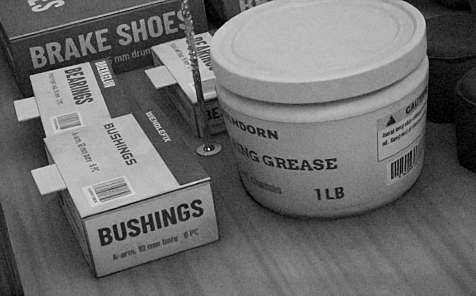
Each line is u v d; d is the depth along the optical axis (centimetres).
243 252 54.5
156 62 70.2
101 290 53.5
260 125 53.6
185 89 64.9
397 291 50.4
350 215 55.6
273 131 53.4
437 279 50.7
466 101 56.5
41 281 54.7
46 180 55.8
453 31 62.4
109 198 53.6
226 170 61.2
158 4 72.1
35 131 68.0
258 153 54.9
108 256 54.0
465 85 57.1
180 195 53.9
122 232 53.7
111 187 54.4
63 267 55.5
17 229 59.0
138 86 71.3
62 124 63.3
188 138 64.8
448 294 49.7
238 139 55.7
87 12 71.8
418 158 56.4
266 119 53.2
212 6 76.5
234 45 55.8
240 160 56.8
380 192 55.2
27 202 61.2
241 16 58.6
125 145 57.7
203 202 54.4
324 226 55.4
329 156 53.4
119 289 53.3
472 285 50.0
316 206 55.1
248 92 53.1
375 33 55.0
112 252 53.9
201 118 62.1
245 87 53.1
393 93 53.0
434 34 62.4
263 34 56.7
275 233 55.5
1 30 74.4
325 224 55.6
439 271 51.2
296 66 53.2
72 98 65.9
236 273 53.1
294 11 58.6
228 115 55.4
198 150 63.2
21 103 66.3
